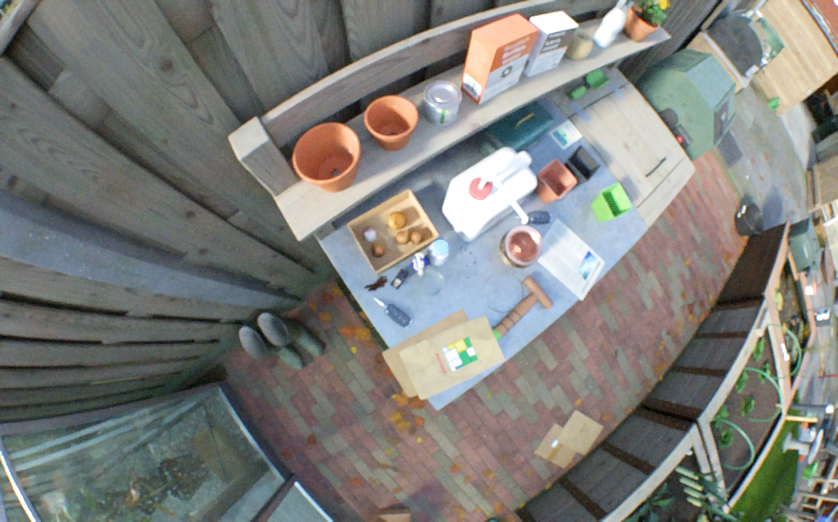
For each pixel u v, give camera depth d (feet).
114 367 2.626
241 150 1.388
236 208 2.463
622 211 3.009
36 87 0.403
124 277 1.687
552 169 3.066
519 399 5.609
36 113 0.474
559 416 5.550
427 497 5.181
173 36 0.838
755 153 7.251
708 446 3.610
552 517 4.338
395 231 3.055
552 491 5.099
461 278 3.003
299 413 5.427
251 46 1.196
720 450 3.793
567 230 3.121
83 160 0.894
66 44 0.413
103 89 0.742
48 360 1.396
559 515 4.269
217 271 3.023
